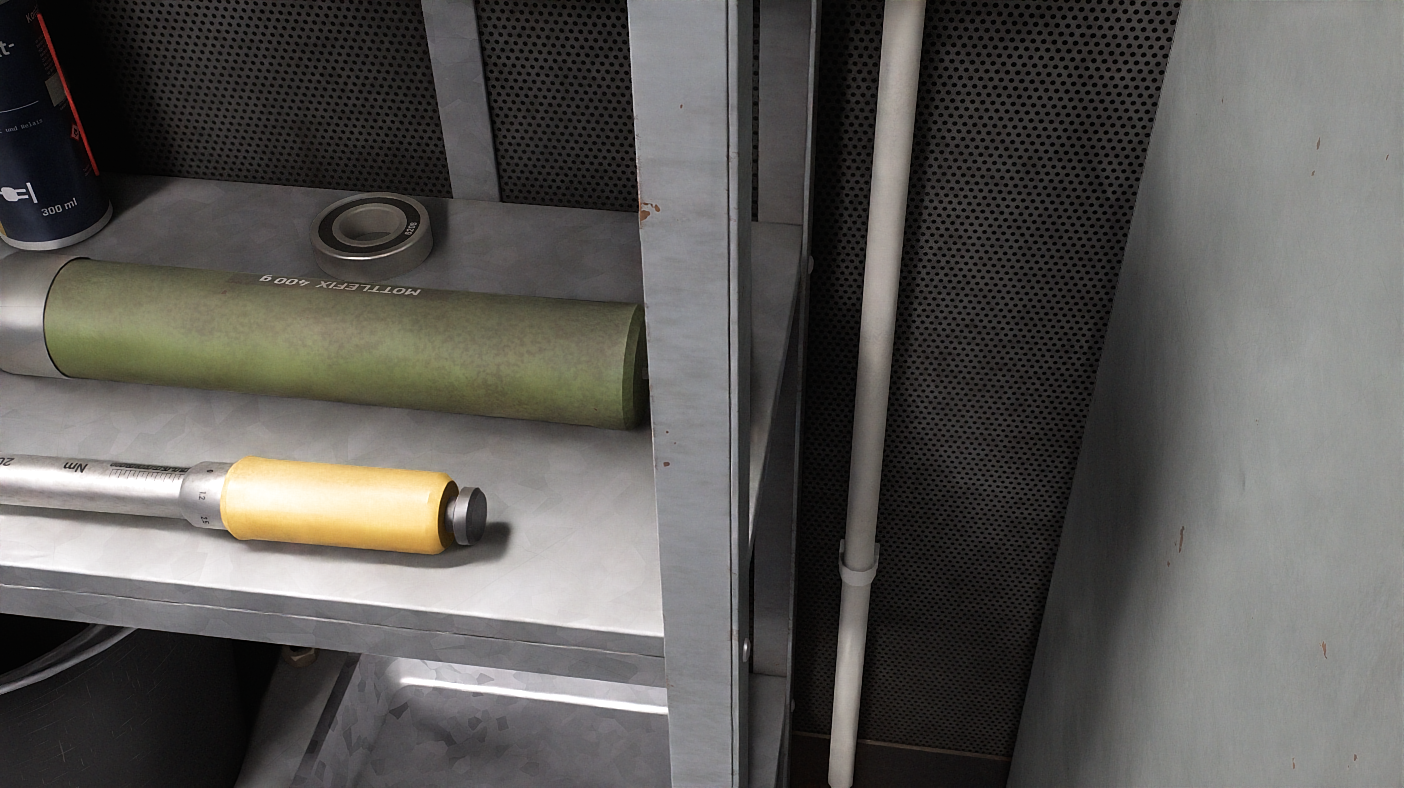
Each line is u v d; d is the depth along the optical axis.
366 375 0.622
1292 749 0.356
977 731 1.046
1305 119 0.395
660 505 0.498
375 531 0.565
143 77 0.775
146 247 0.755
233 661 0.945
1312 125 0.388
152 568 0.583
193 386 0.650
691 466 0.482
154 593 0.584
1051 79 0.692
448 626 0.569
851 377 0.838
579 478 0.618
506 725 0.997
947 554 0.926
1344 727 0.320
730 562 0.513
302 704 1.017
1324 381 0.356
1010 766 0.973
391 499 0.563
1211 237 0.498
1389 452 0.307
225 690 0.917
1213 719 0.436
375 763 0.976
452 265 0.739
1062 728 0.747
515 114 0.753
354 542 0.571
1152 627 0.538
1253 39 0.465
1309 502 0.359
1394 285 0.313
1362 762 0.307
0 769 0.774
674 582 0.524
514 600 0.567
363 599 0.568
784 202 0.755
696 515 0.498
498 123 0.758
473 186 0.784
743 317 0.449
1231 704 0.416
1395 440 0.304
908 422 0.855
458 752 0.981
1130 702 0.568
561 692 1.012
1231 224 0.470
